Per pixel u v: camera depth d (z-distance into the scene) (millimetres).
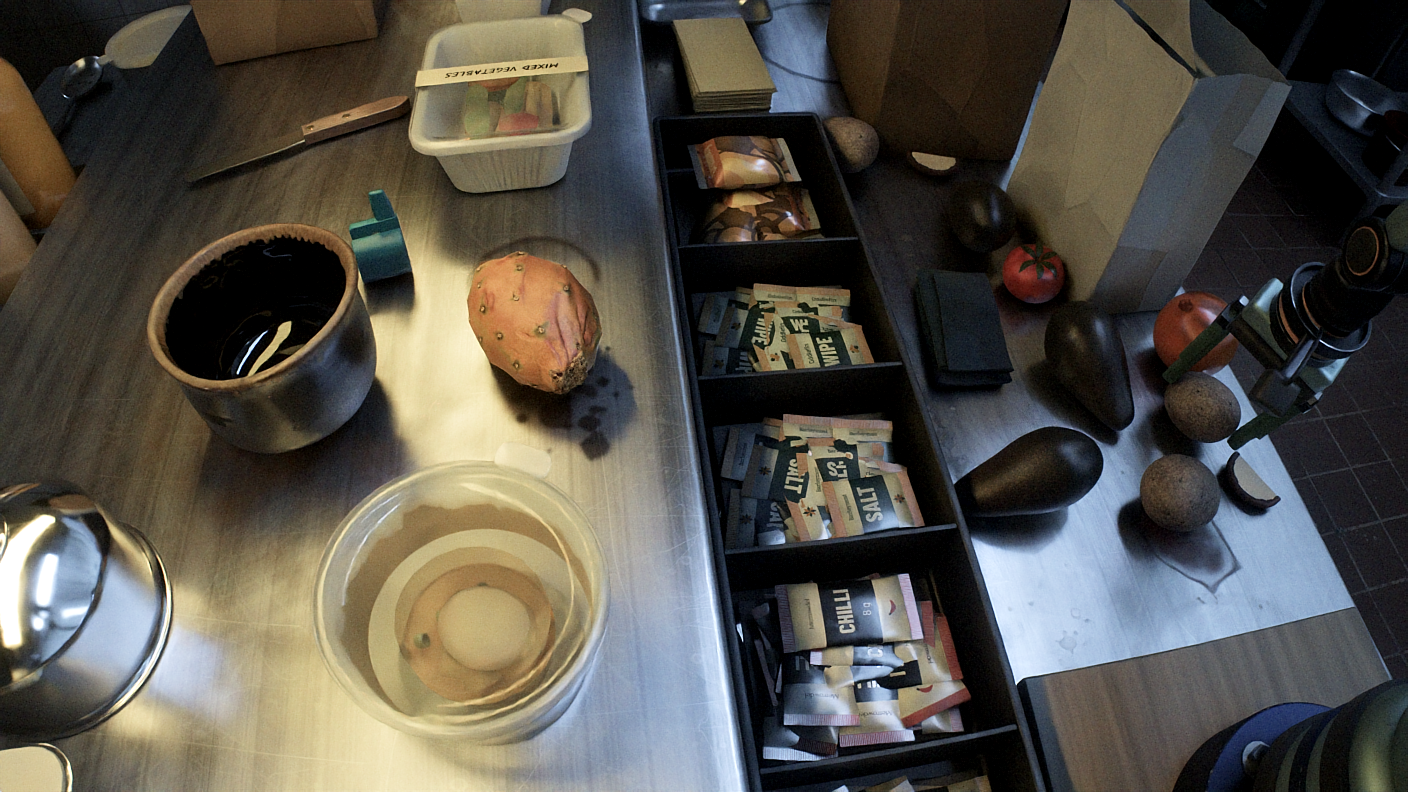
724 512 566
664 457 441
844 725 464
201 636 354
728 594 478
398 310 497
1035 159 765
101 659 310
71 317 479
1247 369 1920
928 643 499
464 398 458
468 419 449
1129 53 601
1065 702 487
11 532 291
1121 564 575
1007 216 729
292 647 357
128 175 578
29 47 1978
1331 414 1838
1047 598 557
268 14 663
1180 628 541
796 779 440
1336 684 489
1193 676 497
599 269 528
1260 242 2263
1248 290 2115
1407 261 393
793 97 939
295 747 326
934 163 852
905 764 457
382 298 503
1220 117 572
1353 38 2701
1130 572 571
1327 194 2482
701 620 384
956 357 666
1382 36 2455
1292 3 2540
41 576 289
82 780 300
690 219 774
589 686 359
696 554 406
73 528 312
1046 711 484
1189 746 465
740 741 349
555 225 553
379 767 325
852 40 886
